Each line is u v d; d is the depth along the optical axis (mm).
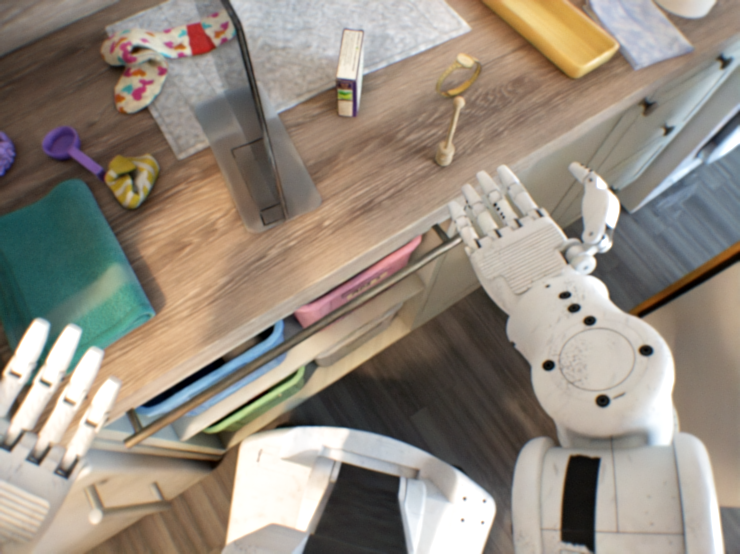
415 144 627
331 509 600
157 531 1242
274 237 571
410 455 1031
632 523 213
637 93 683
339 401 1388
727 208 1671
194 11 714
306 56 679
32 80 663
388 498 731
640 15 734
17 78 665
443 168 614
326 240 571
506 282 376
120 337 519
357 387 1404
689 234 1625
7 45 680
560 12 722
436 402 1392
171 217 579
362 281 787
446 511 938
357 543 498
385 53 684
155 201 587
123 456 790
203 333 525
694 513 197
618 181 1358
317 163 613
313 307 760
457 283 1163
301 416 1369
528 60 692
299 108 647
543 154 656
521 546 233
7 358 508
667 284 1549
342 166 612
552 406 260
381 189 600
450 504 943
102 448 699
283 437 987
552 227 386
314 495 765
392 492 779
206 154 615
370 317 964
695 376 1071
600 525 220
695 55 712
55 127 630
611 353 258
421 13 719
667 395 239
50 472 296
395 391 1402
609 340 264
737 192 1700
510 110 654
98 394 317
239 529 917
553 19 723
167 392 873
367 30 702
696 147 1276
